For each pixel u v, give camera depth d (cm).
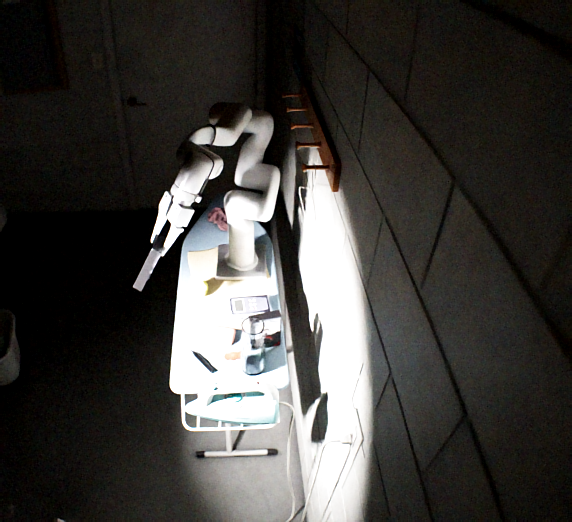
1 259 306.2
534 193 37.3
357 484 97.9
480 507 43.4
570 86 31.2
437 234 59.0
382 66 77.8
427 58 58.7
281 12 222.6
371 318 90.0
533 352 37.1
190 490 185.7
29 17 248.7
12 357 219.5
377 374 85.5
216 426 212.9
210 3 264.3
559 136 33.3
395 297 75.8
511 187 41.1
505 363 41.8
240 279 171.6
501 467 40.4
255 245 185.5
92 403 220.0
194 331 152.1
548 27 32.9
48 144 313.5
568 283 32.6
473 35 45.8
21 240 323.7
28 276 293.5
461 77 49.7
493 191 44.5
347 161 106.6
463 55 48.7
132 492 183.3
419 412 63.8
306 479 178.3
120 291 285.4
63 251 315.0
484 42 43.7
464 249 51.4
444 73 54.1
